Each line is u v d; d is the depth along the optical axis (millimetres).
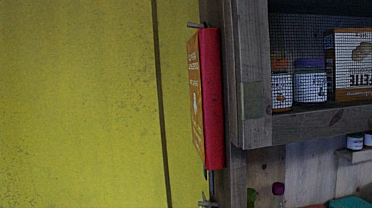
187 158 627
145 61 587
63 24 549
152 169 616
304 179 613
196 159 631
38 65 552
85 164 593
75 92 571
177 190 633
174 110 608
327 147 613
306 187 618
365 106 336
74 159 588
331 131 331
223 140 391
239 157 374
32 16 537
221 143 390
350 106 335
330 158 619
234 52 317
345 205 580
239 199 383
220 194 457
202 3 487
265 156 587
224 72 369
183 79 603
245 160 376
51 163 581
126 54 577
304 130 324
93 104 580
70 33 554
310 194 623
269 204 606
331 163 621
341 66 481
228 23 325
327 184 628
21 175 572
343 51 476
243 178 379
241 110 302
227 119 373
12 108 552
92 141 589
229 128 366
